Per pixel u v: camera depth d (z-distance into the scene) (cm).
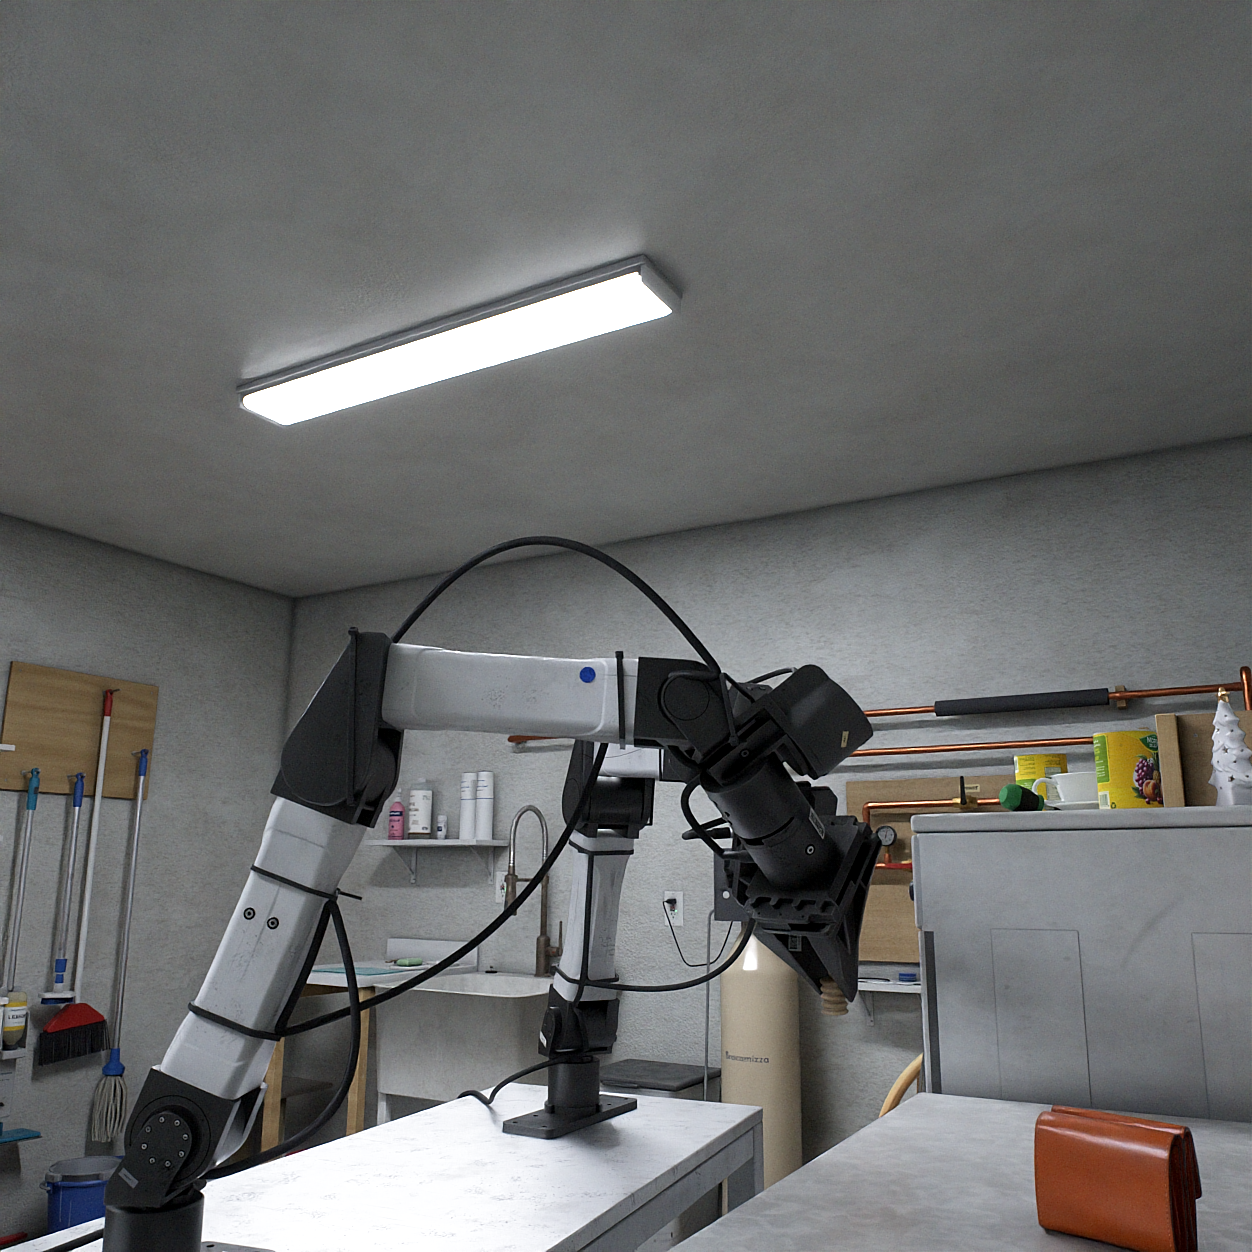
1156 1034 117.3
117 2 149.7
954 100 168.6
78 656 388.0
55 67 162.0
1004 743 305.0
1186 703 290.6
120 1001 376.3
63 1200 325.5
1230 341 243.8
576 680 75.9
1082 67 161.0
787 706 75.9
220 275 220.3
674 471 327.4
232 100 169.5
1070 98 167.6
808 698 75.9
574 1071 124.3
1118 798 131.5
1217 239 204.5
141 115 172.8
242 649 453.8
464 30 155.3
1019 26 153.3
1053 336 242.9
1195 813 119.9
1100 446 305.1
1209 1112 113.1
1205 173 185.0
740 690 77.8
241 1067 69.9
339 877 76.0
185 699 426.1
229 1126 69.5
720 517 369.2
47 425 295.2
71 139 178.4
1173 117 171.3
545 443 306.7
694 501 353.6
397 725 78.1
